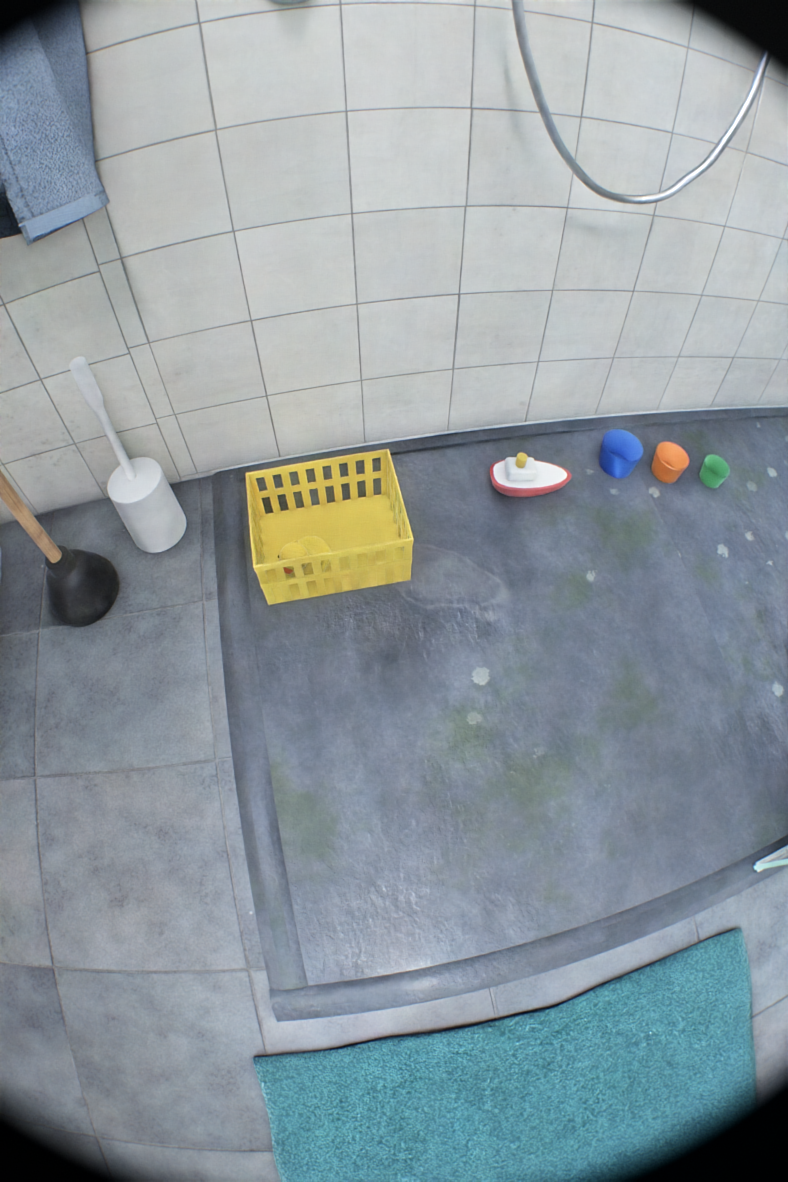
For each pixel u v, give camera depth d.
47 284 0.634
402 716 0.814
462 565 0.932
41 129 0.333
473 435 1.060
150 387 0.842
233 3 0.371
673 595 0.893
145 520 0.891
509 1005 0.604
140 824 0.741
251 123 0.520
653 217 0.693
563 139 0.579
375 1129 0.504
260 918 0.674
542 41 0.447
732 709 0.788
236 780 0.774
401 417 1.013
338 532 0.965
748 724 0.773
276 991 0.619
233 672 0.846
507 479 0.969
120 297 0.690
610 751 0.773
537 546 0.946
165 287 0.697
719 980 0.570
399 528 0.937
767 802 0.707
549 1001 0.601
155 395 0.858
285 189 0.610
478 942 0.650
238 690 0.831
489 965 0.627
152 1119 0.500
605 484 1.009
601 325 0.883
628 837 0.707
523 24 0.386
